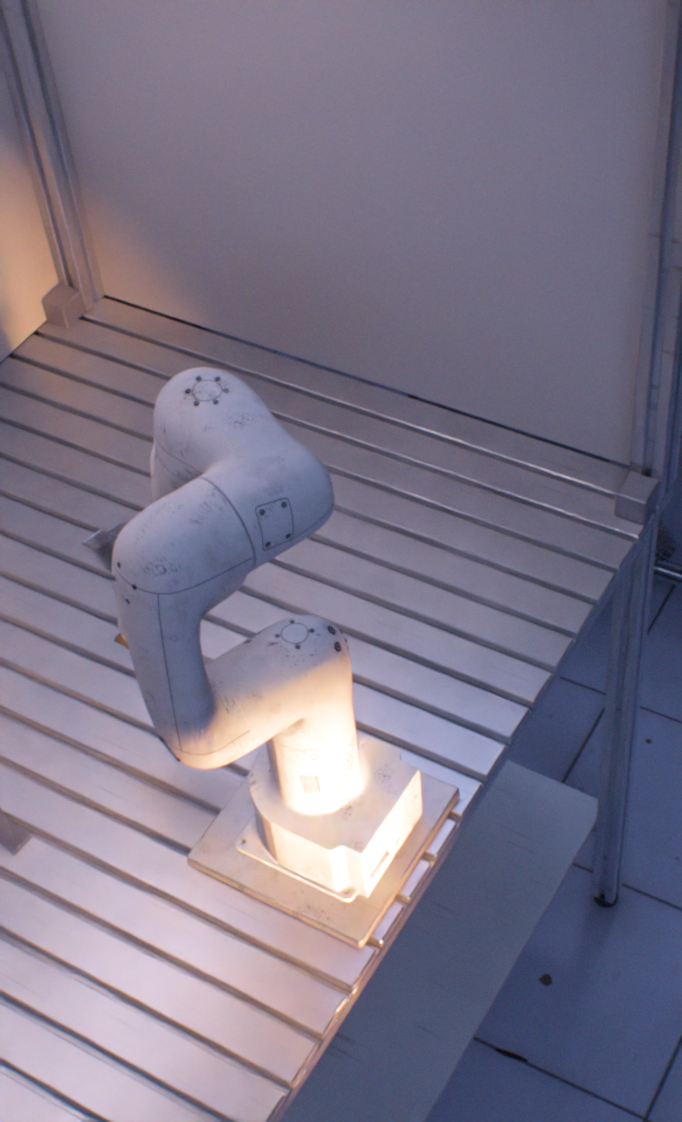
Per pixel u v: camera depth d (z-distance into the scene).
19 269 2.012
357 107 1.670
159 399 1.207
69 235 2.011
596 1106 2.234
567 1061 2.282
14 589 1.772
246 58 1.705
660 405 1.678
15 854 1.533
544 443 1.860
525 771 2.350
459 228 1.711
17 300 2.030
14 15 1.789
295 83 1.692
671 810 2.552
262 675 1.283
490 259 1.718
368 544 1.774
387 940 1.453
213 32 1.704
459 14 1.524
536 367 1.793
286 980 1.420
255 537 1.142
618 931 2.415
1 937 1.488
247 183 1.835
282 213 1.838
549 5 1.466
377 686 1.643
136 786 1.577
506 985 2.370
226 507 1.134
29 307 2.056
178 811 1.553
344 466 1.862
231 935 1.469
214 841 1.510
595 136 1.538
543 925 2.432
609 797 2.242
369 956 1.429
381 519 1.798
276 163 1.788
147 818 1.550
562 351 1.755
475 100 1.584
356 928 1.435
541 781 2.336
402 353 1.894
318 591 1.732
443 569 1.739
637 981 2.357
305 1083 2.051
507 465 1.840
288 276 1.907
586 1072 2.269
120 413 1.958
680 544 2.938
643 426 1.712
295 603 1.723
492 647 1.670
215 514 1.130
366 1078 2.049
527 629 1.672
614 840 2.296
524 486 1.815
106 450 1.915
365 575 1.742
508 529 1.773
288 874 1.478
